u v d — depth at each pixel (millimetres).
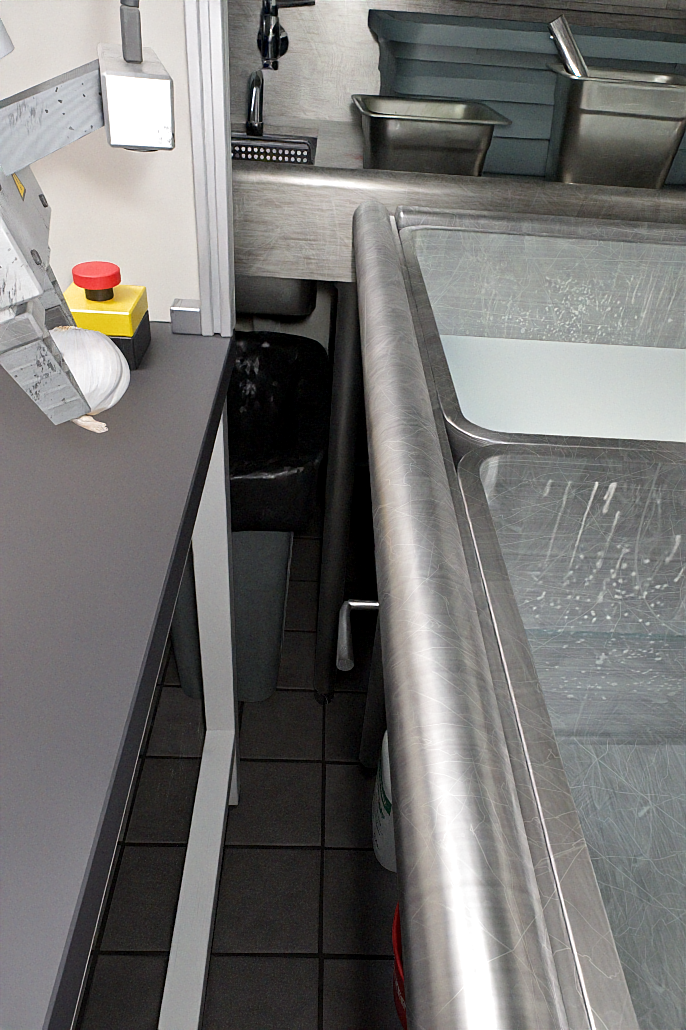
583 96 803
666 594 452
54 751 332
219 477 790
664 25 1282
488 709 239
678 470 398
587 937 192
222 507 814
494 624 286
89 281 610
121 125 265
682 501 410
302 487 1009
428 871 195
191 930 835
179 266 702
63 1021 265
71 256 695
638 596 453
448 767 216
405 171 851
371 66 1315
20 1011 250
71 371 338
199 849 912
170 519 476
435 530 309
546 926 194
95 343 346
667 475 399
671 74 893
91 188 658
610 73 897
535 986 172
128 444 546
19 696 356
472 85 986
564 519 417
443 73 976
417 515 317
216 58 574
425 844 201
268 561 1134
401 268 629
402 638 265
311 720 1347
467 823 202
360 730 1336
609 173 851
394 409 395
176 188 660
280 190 768
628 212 785
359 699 1393
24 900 279
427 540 303
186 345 695
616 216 787
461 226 748
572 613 461
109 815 319
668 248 752
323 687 1332
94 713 350
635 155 836
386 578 297
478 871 191
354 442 1024
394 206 779
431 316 543
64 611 403
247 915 1062
